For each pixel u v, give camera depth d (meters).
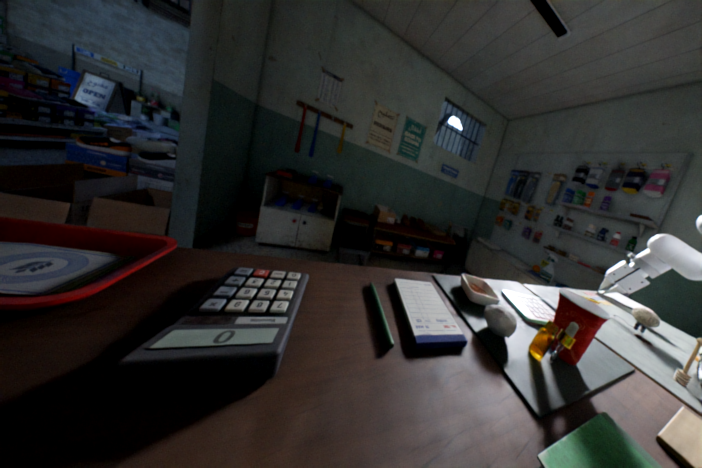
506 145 2.960
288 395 0.168
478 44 1.804
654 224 1.378
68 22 4.621
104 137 1.313
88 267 0.204
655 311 1.381
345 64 1.944
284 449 0.138
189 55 1.086
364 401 0.183
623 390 0.331
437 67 2.346
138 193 1.343
